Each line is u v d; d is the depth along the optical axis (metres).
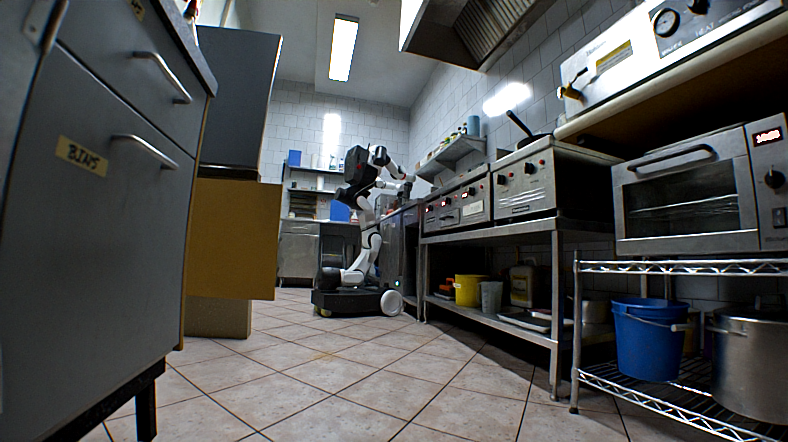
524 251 2.024
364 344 1.545
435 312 2.588
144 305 0.458
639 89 0.643
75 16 0.239
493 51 2.372
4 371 0.178
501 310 1.543
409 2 2.224
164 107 0.484
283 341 1.485
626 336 0.739
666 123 0.741
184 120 0.575
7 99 0.168
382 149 2.458
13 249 0.198
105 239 0.350
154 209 0.487
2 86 0.160
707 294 0.904
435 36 2.554
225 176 1.505
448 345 1.582
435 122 3.892
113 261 0.369
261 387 0.929
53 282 0.252
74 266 0.288
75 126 0.273
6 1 0.145
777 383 0.378
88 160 0.303
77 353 0.285
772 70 0.431
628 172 0.751
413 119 4.899
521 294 1.644
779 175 0.390
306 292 3.504
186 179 0.617
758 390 0.405
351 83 4.448
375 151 2.520
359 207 2.499
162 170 0.505
